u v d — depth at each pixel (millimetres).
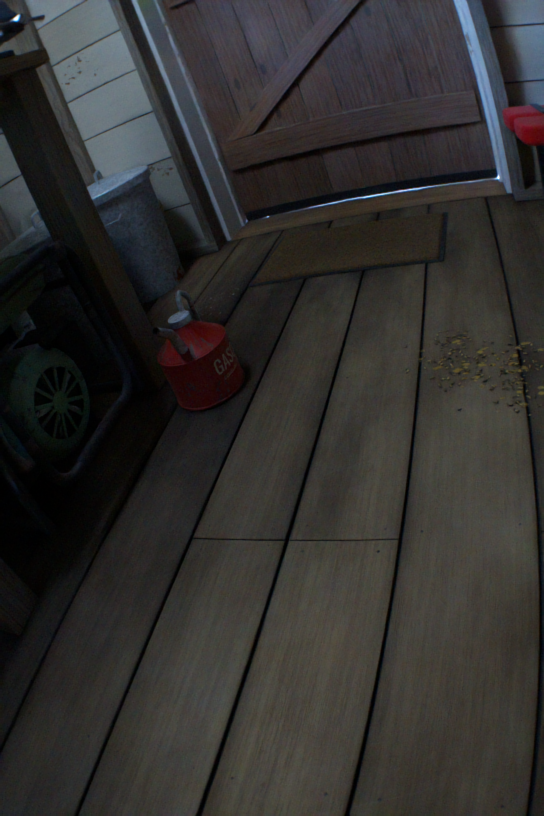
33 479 1068
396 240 1599
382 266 1502
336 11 1542
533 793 446
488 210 1639
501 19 1285
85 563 964
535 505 751
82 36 1622
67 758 645
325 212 2015
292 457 1015
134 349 1290
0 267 929
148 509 1030
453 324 1179
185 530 954
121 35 1605
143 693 713
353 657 669
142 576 899
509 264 1309
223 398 1222
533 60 1343
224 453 1087
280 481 976
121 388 1226
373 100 1763
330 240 1755
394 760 538
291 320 1423
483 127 1712
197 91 1880
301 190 2082
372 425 1012
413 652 646
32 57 888
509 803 444
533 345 1032
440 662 621
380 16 1532
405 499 858
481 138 1743
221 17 1656
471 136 1750
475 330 1136
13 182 1705
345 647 685
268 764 580
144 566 916
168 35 1698
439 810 469
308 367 1228
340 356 1234
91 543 1003
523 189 1580
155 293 1868
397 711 588
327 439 1022
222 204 2052
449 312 1222
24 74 909
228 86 1855
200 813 550
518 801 441
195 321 1198
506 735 512
